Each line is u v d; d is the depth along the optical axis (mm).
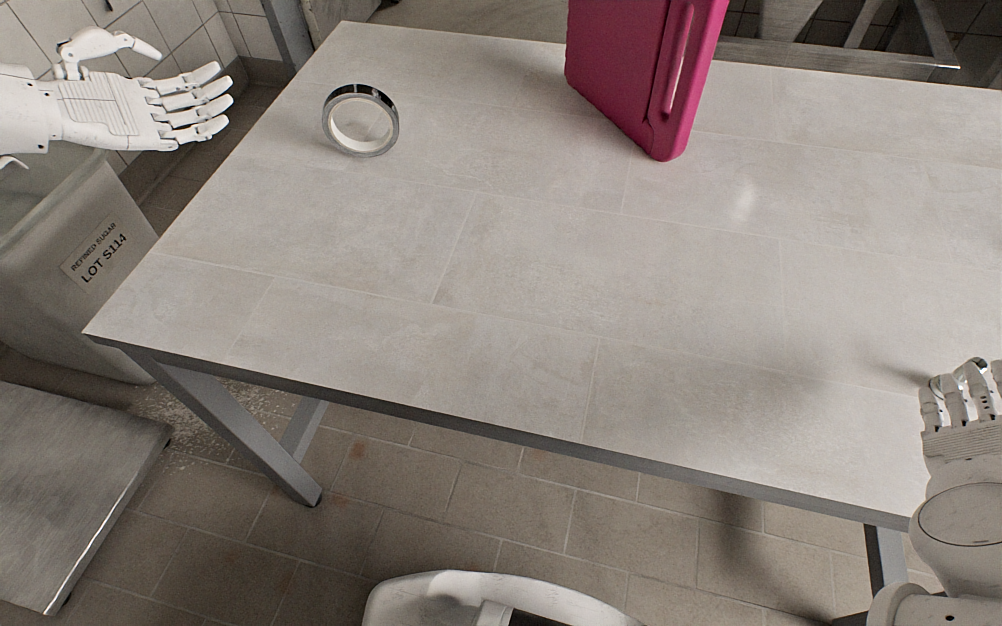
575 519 1229
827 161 797
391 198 773
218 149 2033
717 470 536
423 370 609
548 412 576
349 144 812
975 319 631
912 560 1163
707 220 733
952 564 307
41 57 1484
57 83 524
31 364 1502
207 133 600
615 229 728
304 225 746
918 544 330
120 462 1249
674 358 610
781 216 734
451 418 585
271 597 1151
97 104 539
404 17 2578
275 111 901
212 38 2048
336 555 1196
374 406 639
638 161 807
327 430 1368
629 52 752
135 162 1829
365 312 658
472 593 853
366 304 665
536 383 596
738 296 658
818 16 1566
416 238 727
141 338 643
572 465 1301
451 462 1313
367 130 866
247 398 1426
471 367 610
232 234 739
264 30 2067
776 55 1067
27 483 1226
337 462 1319
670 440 555
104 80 551
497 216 747
